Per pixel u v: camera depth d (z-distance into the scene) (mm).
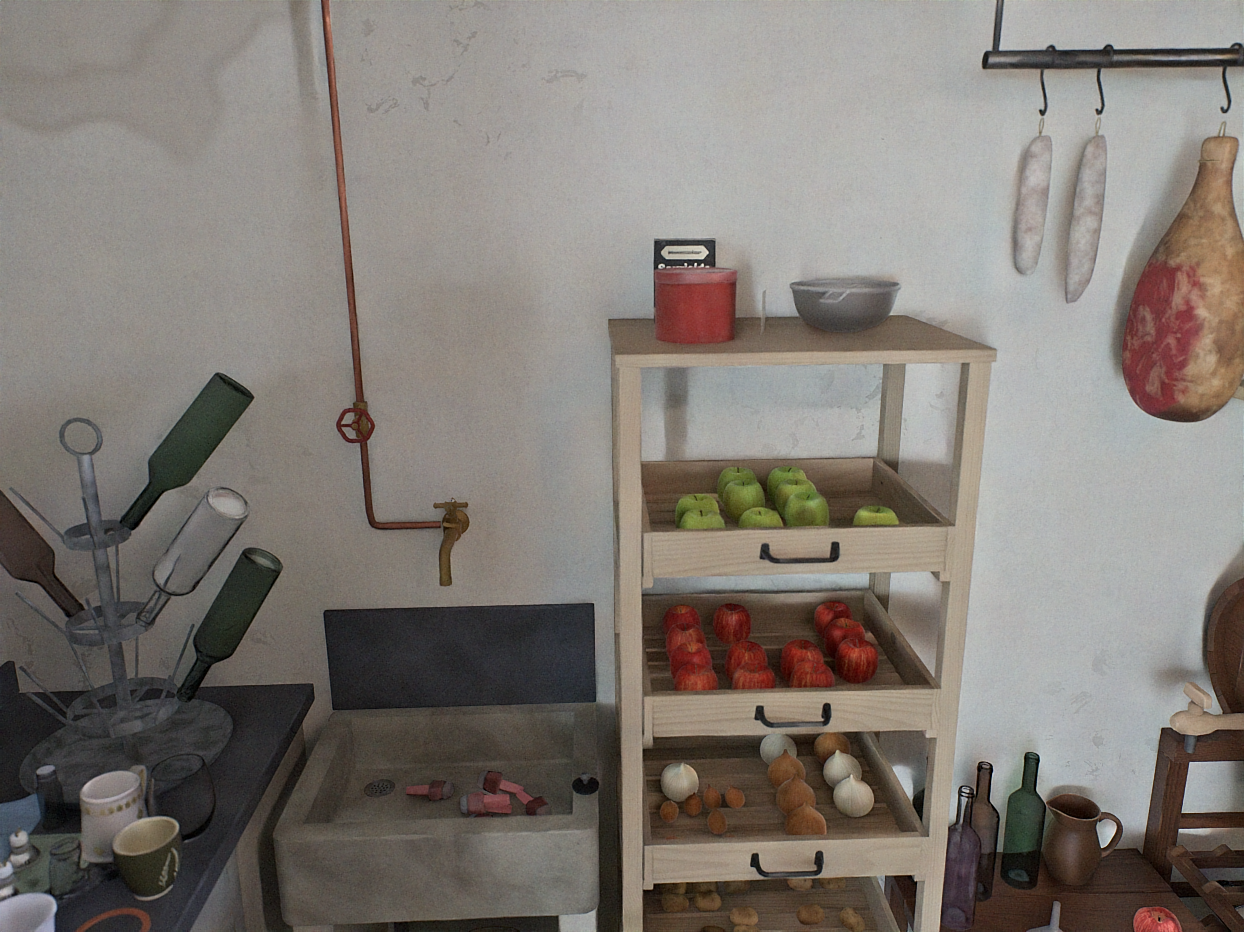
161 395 1828
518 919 2180
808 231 1798
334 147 1686
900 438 1915
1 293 1766
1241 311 1527
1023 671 2067
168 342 1802
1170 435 1938
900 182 1782
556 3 1676
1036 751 2121
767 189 1775
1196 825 2164
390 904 1643
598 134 1736
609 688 2035
